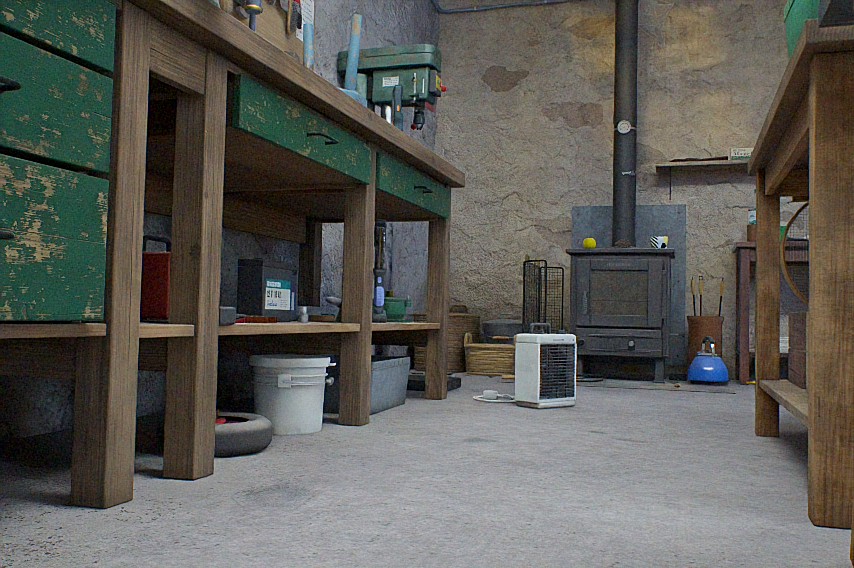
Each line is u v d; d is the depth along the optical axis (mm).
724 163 4425
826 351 1267
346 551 1075
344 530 1178
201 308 1512
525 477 1599
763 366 2254
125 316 1306
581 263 4162
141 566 992
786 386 2028
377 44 4162
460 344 4497
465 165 5071
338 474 1587
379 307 2684
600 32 4845
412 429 2234
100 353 1280
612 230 4436
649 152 4729
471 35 5099
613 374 4617
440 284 3047
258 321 1850
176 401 1511
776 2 4553
